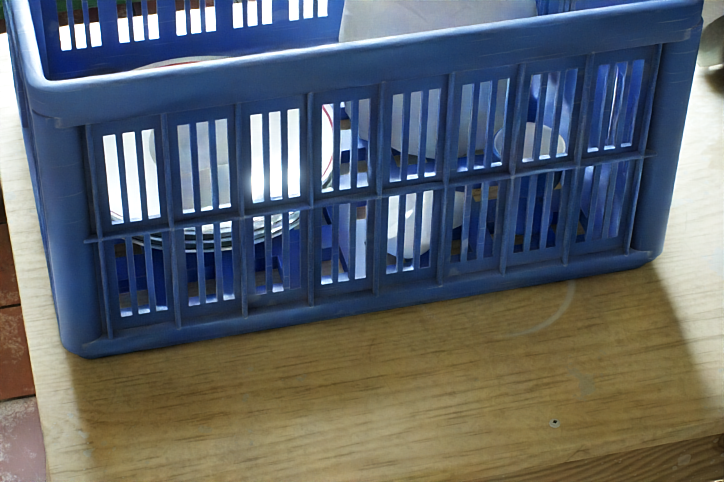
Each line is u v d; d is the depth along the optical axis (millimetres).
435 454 1097
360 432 1109
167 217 1084
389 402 1128
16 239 1231
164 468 1085
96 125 1026
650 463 1152
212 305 1142
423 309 1189
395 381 1141
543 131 1215
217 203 1087
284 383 1138
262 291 1148
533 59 1064
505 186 1137
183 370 1145
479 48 1049
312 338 1167
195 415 1117
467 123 1266
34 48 1024
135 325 1137
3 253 2319
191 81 1013
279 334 1170
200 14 1340
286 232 1117
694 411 1127
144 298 1192
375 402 1128
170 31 1343
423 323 1179
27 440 2089
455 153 1108
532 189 1145
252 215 1091
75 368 1144
